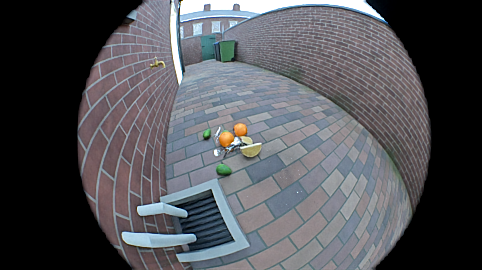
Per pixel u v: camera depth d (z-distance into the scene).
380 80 0.536
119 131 0.193
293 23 1.174
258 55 2.599
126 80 0.210
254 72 2.238
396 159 0.520
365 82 0.775
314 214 0.425
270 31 1.750
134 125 0.313
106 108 0.104
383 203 0.318
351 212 0.381
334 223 0.364
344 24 0.480
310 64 1.467
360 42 0.489
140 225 0.134
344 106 1.252
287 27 1.343
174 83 1.340
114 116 0.159
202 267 0.204
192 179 0.540
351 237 0.260
